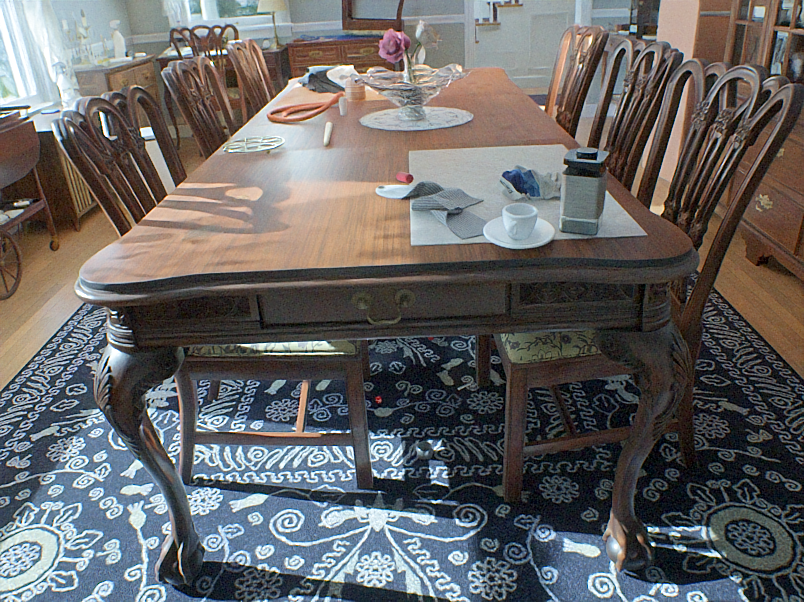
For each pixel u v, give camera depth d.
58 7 4.119
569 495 1.558
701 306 1.361
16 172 2.862
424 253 1.051
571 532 1.453
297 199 1.349
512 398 1.398
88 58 4.524
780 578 1.298
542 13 6.750
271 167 1.599
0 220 2.895
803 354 2.061
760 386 1.911
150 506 1.590
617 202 1.233
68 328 2.479
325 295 1.064
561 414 1.607
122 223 1.277
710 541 1.401
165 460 1.248
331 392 2.007
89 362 2.238
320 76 2.697
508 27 6.832
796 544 1.373
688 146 1.510
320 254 1.069
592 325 1.079
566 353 1.367
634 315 1.077
